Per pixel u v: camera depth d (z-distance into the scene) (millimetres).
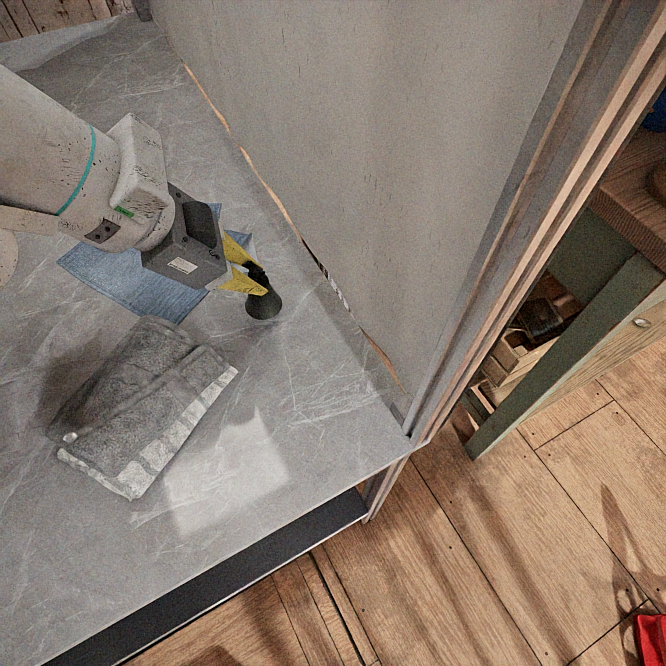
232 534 519
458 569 1148
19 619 476
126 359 568
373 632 1079
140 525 523
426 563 1154
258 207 781
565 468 1279
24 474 551
